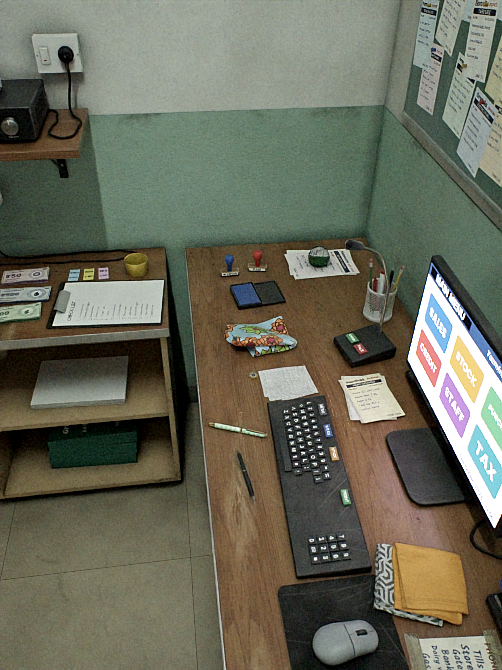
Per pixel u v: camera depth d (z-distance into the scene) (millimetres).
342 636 954
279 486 1228
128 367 2032
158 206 1872
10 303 1708
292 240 2020
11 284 1782
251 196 1894
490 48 1139
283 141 1792
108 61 1586
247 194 1888
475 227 1280
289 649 973
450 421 1174
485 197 1197
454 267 1392
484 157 1192
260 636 993
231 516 1171
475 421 1070
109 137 1713
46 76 1588
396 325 1651
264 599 1042
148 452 2153
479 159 1210
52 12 1496
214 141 1763
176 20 1545
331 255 1930
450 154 1340
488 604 1030
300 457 1261
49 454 2032
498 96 1124
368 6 1587
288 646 977
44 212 1832
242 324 1613
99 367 1999
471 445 1093
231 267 1820
